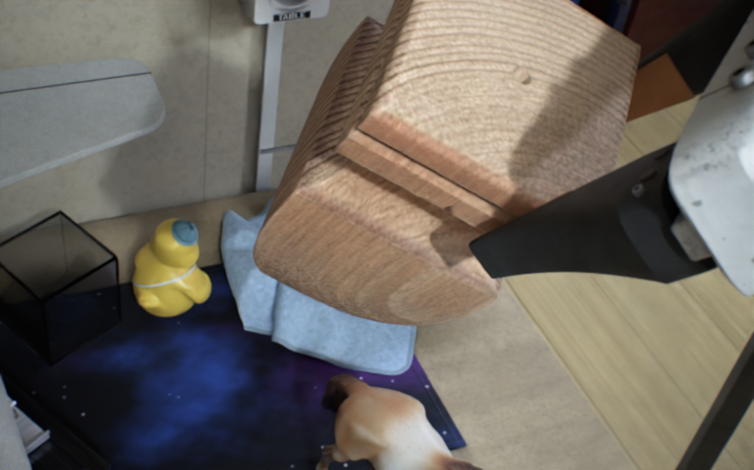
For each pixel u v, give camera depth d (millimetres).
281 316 873
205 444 790
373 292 366
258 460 785
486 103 289
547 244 269
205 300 876
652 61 334
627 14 2538
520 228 276
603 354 2018
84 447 715
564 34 312
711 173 203
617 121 308
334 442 807
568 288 2150
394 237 328
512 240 282
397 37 288
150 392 821
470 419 842
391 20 309
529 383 880
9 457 519
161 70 900
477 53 294
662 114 2708
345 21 946
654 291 2176
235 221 957
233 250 927
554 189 288
